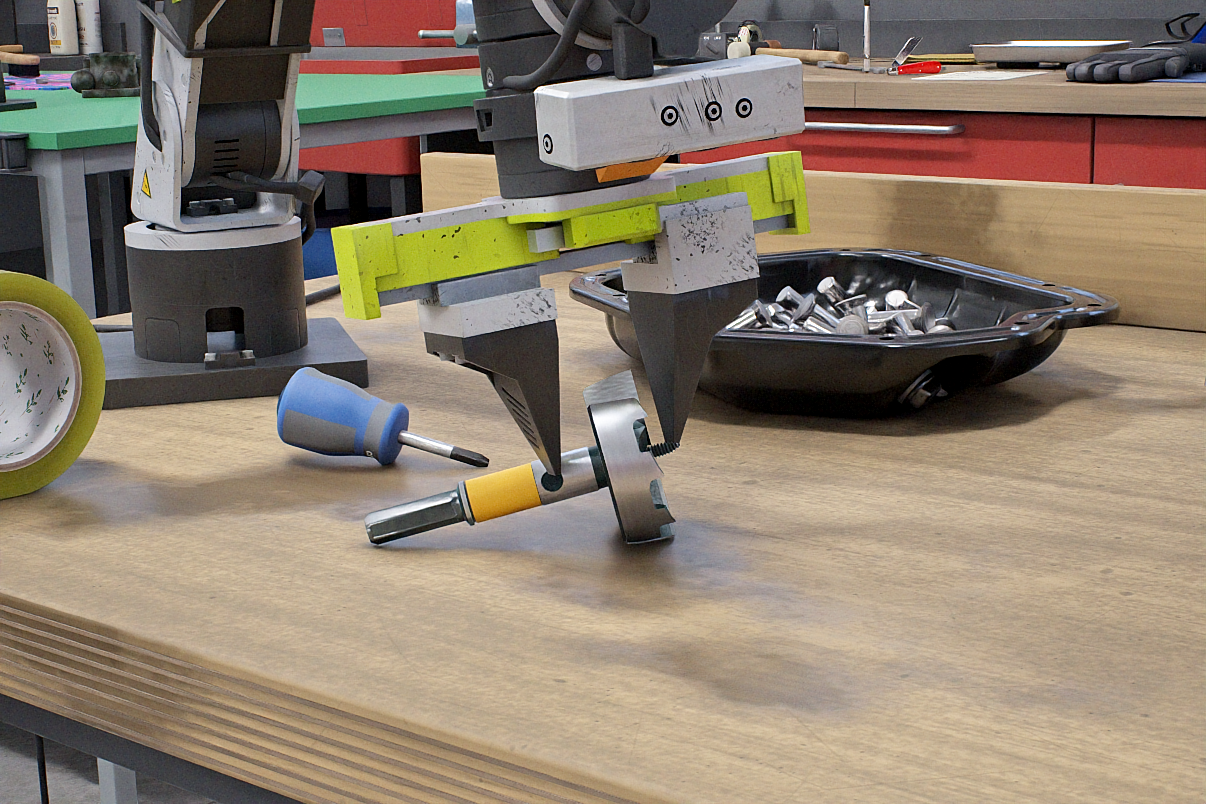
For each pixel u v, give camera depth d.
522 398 0.707
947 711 0.559
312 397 0.852
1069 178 2.798
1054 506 0.766
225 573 0.710
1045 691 0.572
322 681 0.598
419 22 4.409
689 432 0.907
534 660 0.611
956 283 1.075
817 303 1.152
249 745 0.620
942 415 0.927
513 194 0.704
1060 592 0.662
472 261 0.694
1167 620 0.631
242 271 1.021
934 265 1.097
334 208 4.781
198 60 0.967
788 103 0.654
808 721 0.555
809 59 3.495
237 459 0.880
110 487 0.837
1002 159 2.860
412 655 0.618
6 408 0.870
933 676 0.587
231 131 1.003
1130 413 0.920
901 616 0.642
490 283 0.697
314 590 0.687
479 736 0.553
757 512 0.770
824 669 0.596
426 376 1.052
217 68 0.979
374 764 0.583
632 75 0.633
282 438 0.861
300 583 0.696
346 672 0.605
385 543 0.742
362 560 0.721
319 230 4.086
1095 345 1.084
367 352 1.125
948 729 0.546
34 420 0.852
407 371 1.067
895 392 0.899
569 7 0.652
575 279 1.078
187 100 0.978
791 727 0.551
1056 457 0.842
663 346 0.737
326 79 3.295
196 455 0.890
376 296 0.676
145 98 1.000
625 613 0.653
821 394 0.911
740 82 0.643
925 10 3.649
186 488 0.832
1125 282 1.134
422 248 0.685
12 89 3.250
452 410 0.967
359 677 0.600
